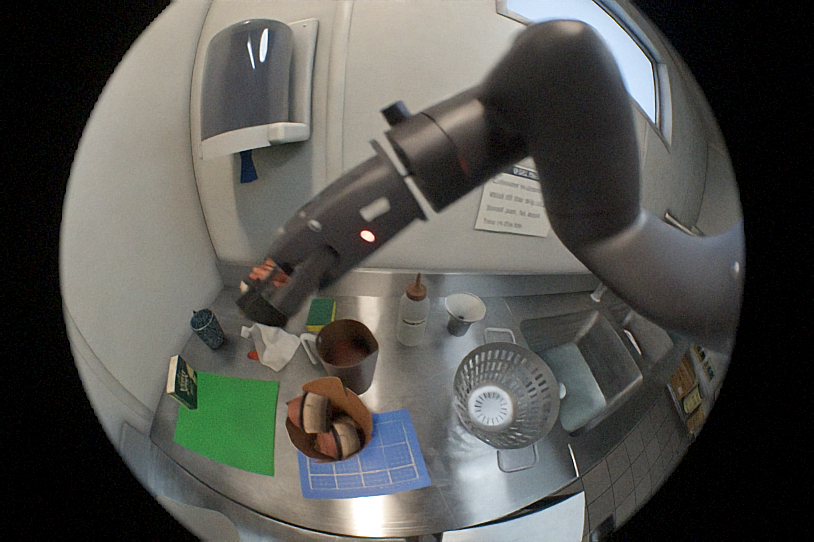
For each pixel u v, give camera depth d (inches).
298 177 18.50
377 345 13.72
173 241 14.02
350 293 25.59
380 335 21.20
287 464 9.01
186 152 13.52
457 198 5.58
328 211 4.35
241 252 22.55
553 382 12.05
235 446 8.51
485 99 4.00
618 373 17.37
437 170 4.68
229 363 14.97
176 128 10.52
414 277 24.70
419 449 11.66
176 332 13.56
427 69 13.69
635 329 26.67
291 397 14.08
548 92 2.16
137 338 7.31
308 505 6.48
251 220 20.40
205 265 20.07
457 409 11.14
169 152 10.78
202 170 16.03
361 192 4.34
